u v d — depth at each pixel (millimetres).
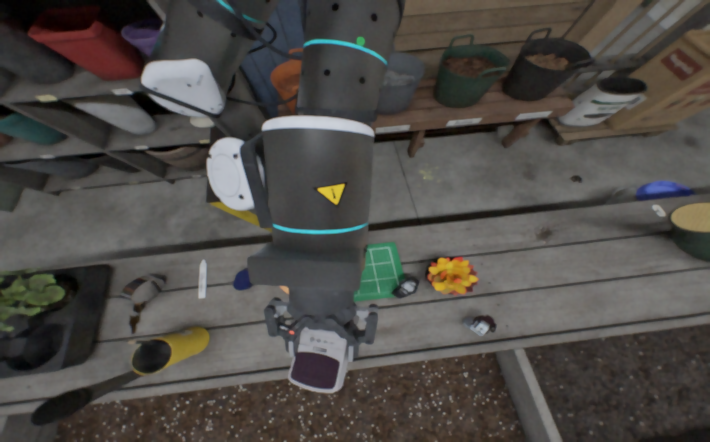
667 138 1843
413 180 1717
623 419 518
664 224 632
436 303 558
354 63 250
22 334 493
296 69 1231
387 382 574
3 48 778
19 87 928
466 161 1780
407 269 592
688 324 522
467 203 1633
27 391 498
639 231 625
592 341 575
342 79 255
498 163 1768
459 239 623
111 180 1640
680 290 562
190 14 299
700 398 530
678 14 2329
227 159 230
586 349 566
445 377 572
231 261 607
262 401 564
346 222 201
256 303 564
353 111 273
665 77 1399
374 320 269
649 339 577
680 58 1326
